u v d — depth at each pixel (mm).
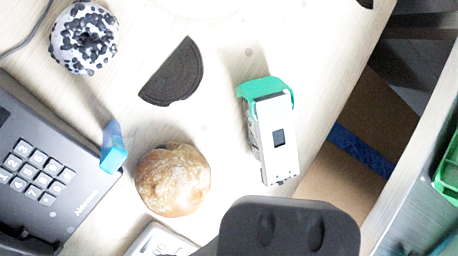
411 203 399
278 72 454
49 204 344
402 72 934
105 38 336
